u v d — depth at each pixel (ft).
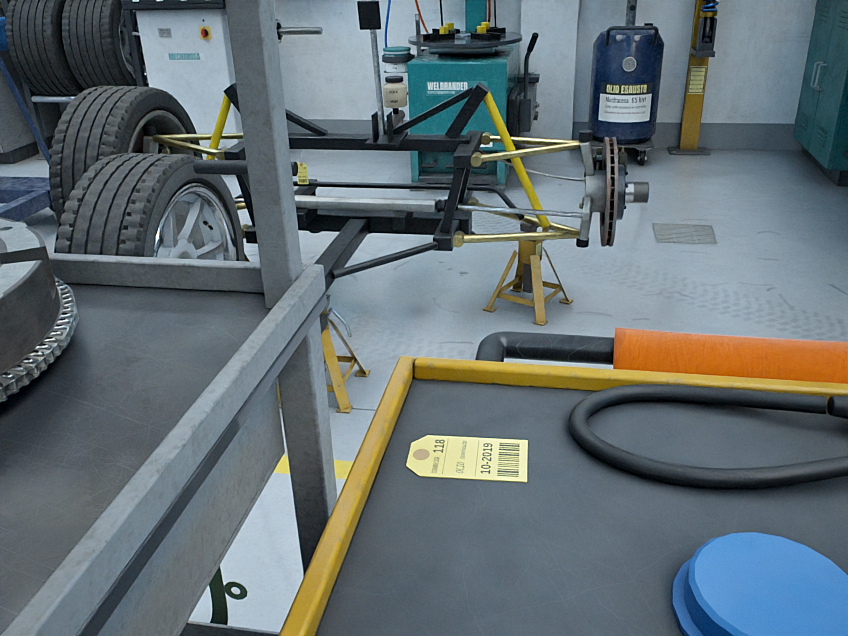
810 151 13.141
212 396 1.340
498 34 12.147
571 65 14.347
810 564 1.129
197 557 1.543
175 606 1.462
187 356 1.625
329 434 2.063
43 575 1.064
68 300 1.702
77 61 14.007
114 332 1.737
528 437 1.539
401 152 15.164
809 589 1.086
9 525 1.160
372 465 1.417
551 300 8.776
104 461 1.299
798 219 10.995
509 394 1.686
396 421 1.616
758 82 14.083
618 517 1.320
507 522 1.316
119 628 1.274
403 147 7.765
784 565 1.129
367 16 6.766
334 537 1.239
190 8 12.963
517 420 1.594
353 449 6.297
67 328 1.590
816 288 8.864
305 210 7.912
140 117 7.926
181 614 1.488
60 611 0.931
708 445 1.498
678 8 13.783
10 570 1.075
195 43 13.341
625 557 1.234
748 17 13.647
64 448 1.336
